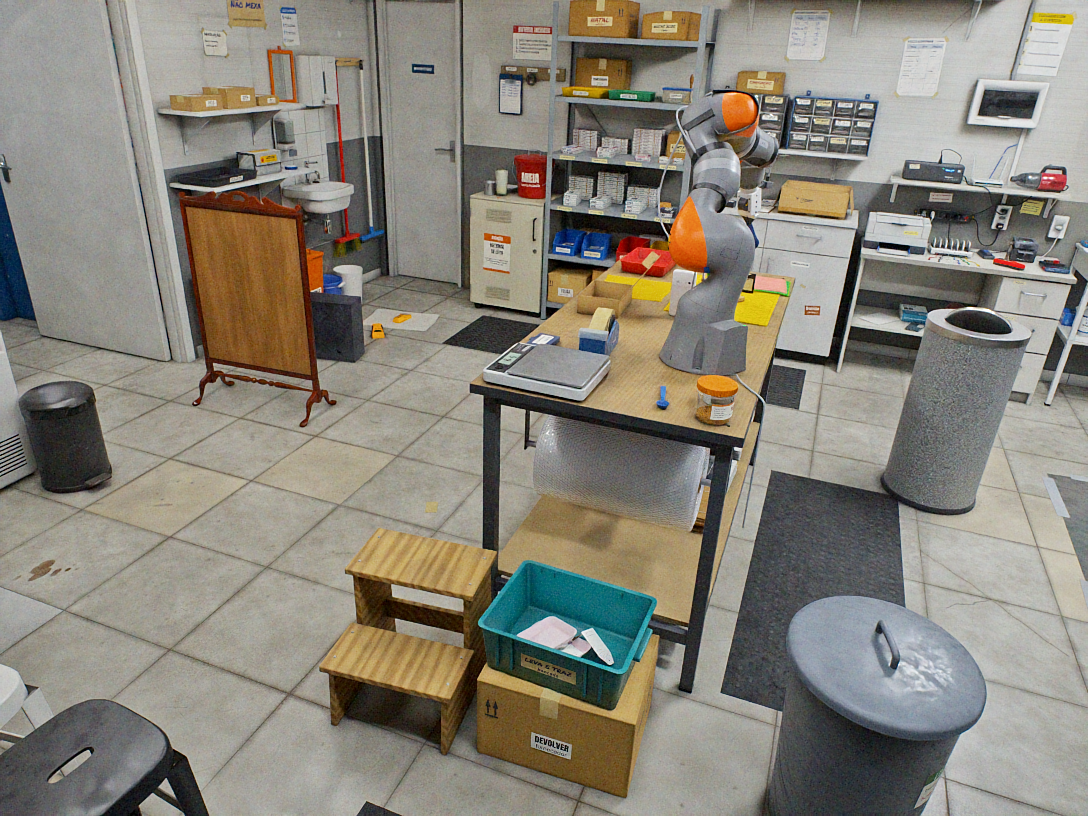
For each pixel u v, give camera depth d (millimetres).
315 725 2135
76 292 4404
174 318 4275
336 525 3004
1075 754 2154
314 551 2848
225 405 3914
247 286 3672
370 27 5366
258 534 2929
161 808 1890
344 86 5252
